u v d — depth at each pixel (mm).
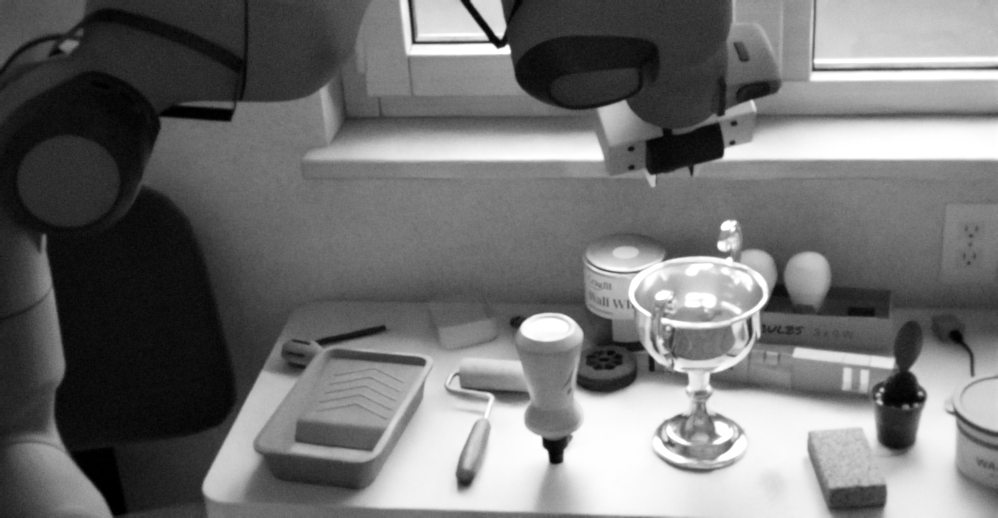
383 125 2083
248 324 2178
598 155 1952
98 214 1080
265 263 2126
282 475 1742
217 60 1093
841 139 1948
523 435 1800
